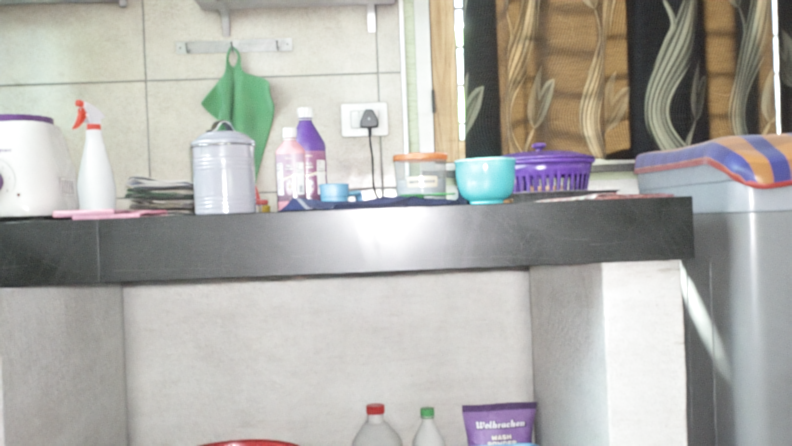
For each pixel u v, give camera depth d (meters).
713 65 2.114
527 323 2.170
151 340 2.148
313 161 2.017
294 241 1.406
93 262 1.399
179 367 2.150
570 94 2.048
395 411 2.164
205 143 1.432
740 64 2.083
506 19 2.077
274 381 2.156
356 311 2.159
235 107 2.105
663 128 2.048
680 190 1.704
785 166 1.432
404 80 2.148
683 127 2.040
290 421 2.158
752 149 1.481
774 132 2.021
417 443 2.048
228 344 2.153
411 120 2.159
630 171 2.173
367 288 2.160
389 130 2.149
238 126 2.100
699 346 1.635
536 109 2.106
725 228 1.495
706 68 2.109
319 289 2.157
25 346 1.533
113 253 1.399
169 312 2.148
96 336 1.924
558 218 1.416
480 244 1.413
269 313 2.154
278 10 2.140
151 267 1.401
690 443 1.704
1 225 1.395
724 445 1.538
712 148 1.531
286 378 2.157
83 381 1.828
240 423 2.155
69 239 1.397
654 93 2.050
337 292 2.158
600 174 2.171
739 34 2.083
